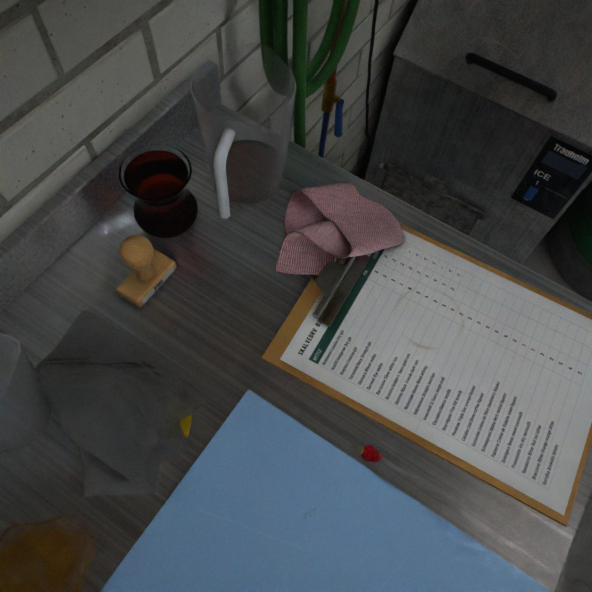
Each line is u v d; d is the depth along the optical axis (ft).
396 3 3.688
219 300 1.846
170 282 1.867
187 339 1.773
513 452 1.649
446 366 1.768
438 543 1.525
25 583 1.424
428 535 1.534
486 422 1.688
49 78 1.542
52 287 1.832
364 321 1.827
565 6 3.357
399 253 1.963
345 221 1.967
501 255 2.000
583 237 5.050
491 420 1.692
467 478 1.617
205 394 1.690
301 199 2.044
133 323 1.788
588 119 3.440
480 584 1.483
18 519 1.495
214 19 2.061
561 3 3.361
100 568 1.452
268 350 1.761
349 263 1.898
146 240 1.667
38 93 1.559
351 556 1.497
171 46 1.934
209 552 1.481
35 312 1.786
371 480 1.595
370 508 1.558
